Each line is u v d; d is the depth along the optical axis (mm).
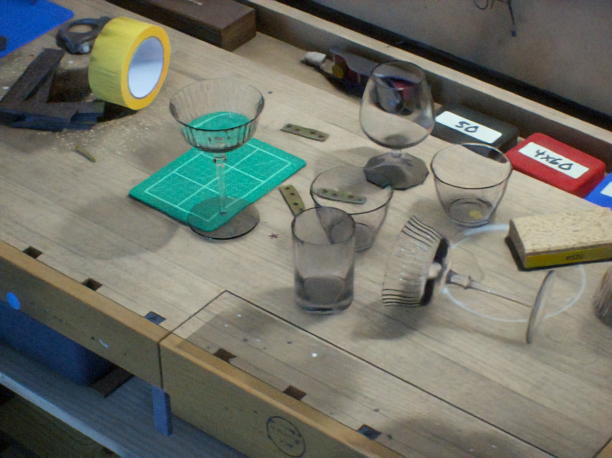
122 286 1909
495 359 1802
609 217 1951
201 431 2076
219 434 2052
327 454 1735
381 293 1892
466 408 1743
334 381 1779
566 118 2163
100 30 2320
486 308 1869
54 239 1980
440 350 1815
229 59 2289
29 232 1992
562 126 2156
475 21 2234
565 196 2030
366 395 1761
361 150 2113
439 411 1740
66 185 2065
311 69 2351
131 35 2130
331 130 2149
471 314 1861
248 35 2407
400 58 2284
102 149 2122
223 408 1815
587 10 2106
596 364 1792
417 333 1838
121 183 2066
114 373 2153
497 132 2167
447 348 1817
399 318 1858
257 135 2143
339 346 1823
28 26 2363
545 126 2175
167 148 2124
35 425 2417
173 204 2024
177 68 2273
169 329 1849
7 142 2141
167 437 2068
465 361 1800
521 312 1862
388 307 1873
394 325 1849
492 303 1875
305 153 2110
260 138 2138
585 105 2184
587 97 2175
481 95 2219
